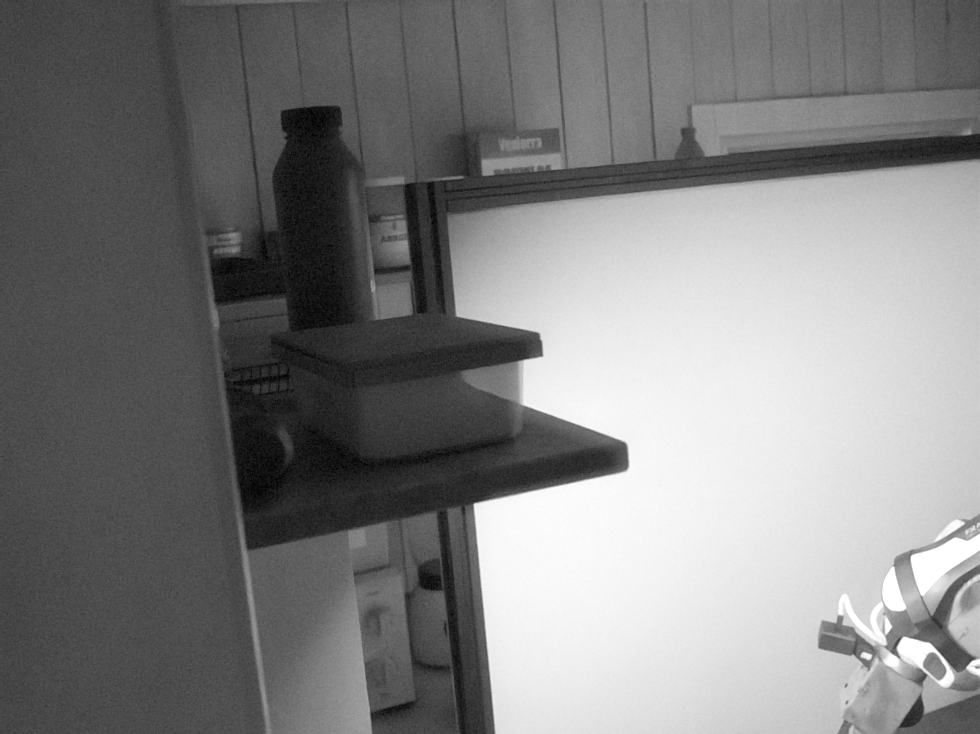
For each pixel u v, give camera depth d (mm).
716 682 1752
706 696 1748
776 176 1637
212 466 451
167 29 430
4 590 425
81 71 414
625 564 1658
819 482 1788
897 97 2747
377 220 2114
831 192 1730
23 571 427
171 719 457
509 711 1608
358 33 2217
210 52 2111
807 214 1716
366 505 628
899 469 1854
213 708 463
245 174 2164
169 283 436
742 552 1742
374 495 630
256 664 474
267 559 1229
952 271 1850
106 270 426
